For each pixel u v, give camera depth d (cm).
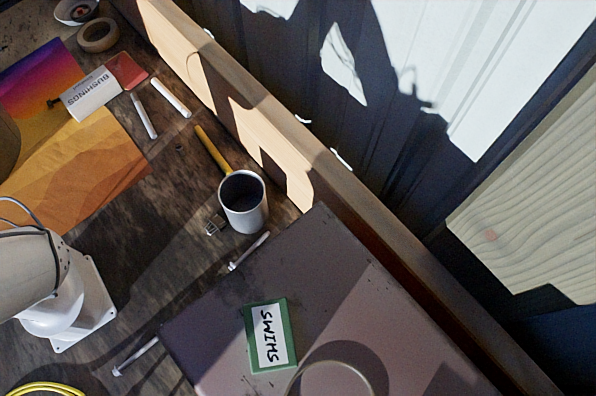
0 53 84.4
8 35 87.2
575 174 21.2
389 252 44.6
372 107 53.1
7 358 55.0
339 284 34.0
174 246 63.7
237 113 60.2
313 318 32.7
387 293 33.6
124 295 60.0
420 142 51.7
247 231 63.8
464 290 41.9
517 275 32.4
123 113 75.4
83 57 82.6
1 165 66.1
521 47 28.7
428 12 34.4
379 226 45.2
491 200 29.5
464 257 38.4
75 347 56.3
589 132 18.7
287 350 29.9
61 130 73.8
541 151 22.5
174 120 74.6
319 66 61.1
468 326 40.1
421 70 40.5
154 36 74.3
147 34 78.7
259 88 53.8
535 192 24.9
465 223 34.6
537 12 25.6
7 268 27.6
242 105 55.4
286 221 65.7
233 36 76.9
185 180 68.9
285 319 30.9
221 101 63.5
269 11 58.6
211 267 62.2
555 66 27.3
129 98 77.1
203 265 62.4
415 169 57.3
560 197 23.2
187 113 73.6
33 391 53.0
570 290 27.3
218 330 32.2
